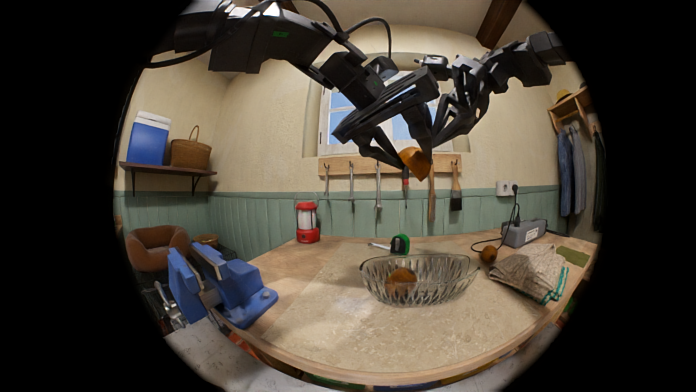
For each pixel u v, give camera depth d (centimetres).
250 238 81.5
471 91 12.3
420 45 65.0
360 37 72.4
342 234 70.1
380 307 21.6
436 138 18.1
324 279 31.5
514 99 52.6
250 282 19.7
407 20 62.1
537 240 26.4
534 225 27.9
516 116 53.1
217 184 91.9
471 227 58.9
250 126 85.1
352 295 25.7
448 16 46.2
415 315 18.1
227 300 13.0
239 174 85.4
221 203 89.0
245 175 83.9
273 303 19.6
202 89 67.6
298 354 9.8
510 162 55.4
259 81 87.0
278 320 15.7
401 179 66.8
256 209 80.3
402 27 67.3
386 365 8.8
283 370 18.0
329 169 70.0
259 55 7.6
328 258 44.5
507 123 55.2
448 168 60.4
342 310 20.9
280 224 77.0
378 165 62.8
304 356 9.6
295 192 75.0
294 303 21.2
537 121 47.6
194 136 74.5
